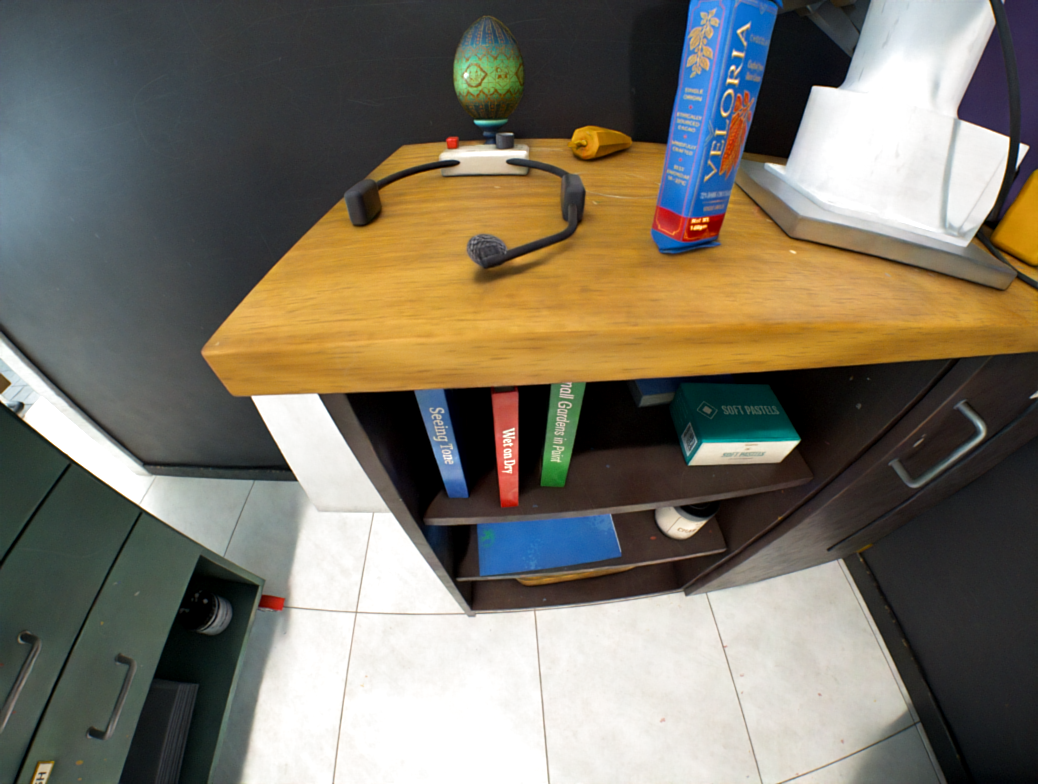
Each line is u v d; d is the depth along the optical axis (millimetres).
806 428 377
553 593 707
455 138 266
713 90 111
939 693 451
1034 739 263
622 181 264
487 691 633
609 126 424
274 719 559
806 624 673
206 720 465
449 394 267
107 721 273
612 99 400
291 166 429
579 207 184
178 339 616
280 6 297
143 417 785
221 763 480
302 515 926
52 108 305
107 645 309
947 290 151
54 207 397
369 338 118
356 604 761
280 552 842
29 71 266
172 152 386
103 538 342
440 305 131
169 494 941
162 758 374
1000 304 143
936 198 161
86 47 272
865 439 293
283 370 124
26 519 251
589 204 218
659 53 360
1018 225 202
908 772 404
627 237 178
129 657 333
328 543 871
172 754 396
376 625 727
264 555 832
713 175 135
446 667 667
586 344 124
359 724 573
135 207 428
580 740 559
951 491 446
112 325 573
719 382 447
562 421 291
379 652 684
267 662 643
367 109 392
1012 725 303
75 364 636
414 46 348
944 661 461
